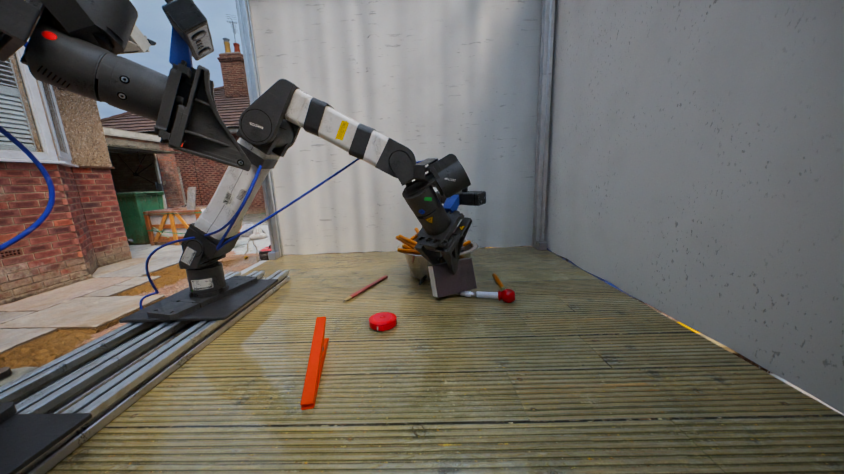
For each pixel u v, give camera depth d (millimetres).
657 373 368
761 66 361
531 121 963
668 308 511
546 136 932
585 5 722
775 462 252
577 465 258
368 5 900
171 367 411
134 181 8929
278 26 917
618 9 607
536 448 276
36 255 2883
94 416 313
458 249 609
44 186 2962
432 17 904
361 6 905
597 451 270
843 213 293
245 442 296
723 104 407
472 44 915
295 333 508
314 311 592
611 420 302
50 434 272
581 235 773
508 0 887
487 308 570
